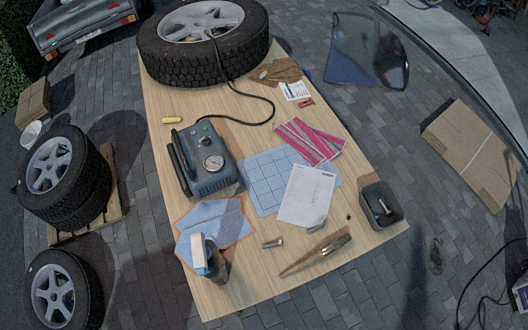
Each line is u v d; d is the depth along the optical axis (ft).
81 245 4.979
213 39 3.240
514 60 9.015
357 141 6.266
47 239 4.772
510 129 6.561
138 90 7.366
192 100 3.582
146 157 6.125
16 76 6.906
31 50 7.555
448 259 4.705
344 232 2.619
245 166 3.018
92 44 9.141
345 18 8.764
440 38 9.058
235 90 3.542
